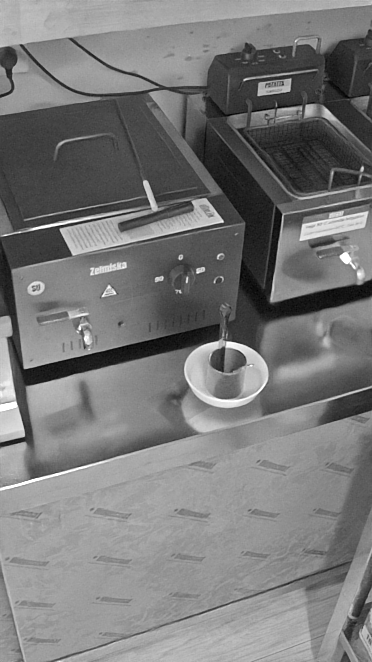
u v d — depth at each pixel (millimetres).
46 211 1317
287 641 1953
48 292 1281
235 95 1583
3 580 1445
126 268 1309
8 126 1508
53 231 1299
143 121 1540
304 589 2059
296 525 1661
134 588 1588
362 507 1719
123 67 1628
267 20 1676
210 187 1408
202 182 1404
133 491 1369
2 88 1561
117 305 1354
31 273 1245
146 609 1665
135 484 1358
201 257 1353
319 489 1598
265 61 1579
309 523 1677
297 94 1635
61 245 1274
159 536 1494
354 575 1601
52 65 1569
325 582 2076
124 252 1286
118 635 1698
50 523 1343
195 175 1419
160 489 1394
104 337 1391
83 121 1532
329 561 1836
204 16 859
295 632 1971
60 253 1259
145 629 1724
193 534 1533
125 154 1452
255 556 1685
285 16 1684
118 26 832
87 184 1378
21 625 1528
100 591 1549
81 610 1571
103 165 1423
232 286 1425
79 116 1545
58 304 1305
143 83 1668
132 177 1399
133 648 1923
